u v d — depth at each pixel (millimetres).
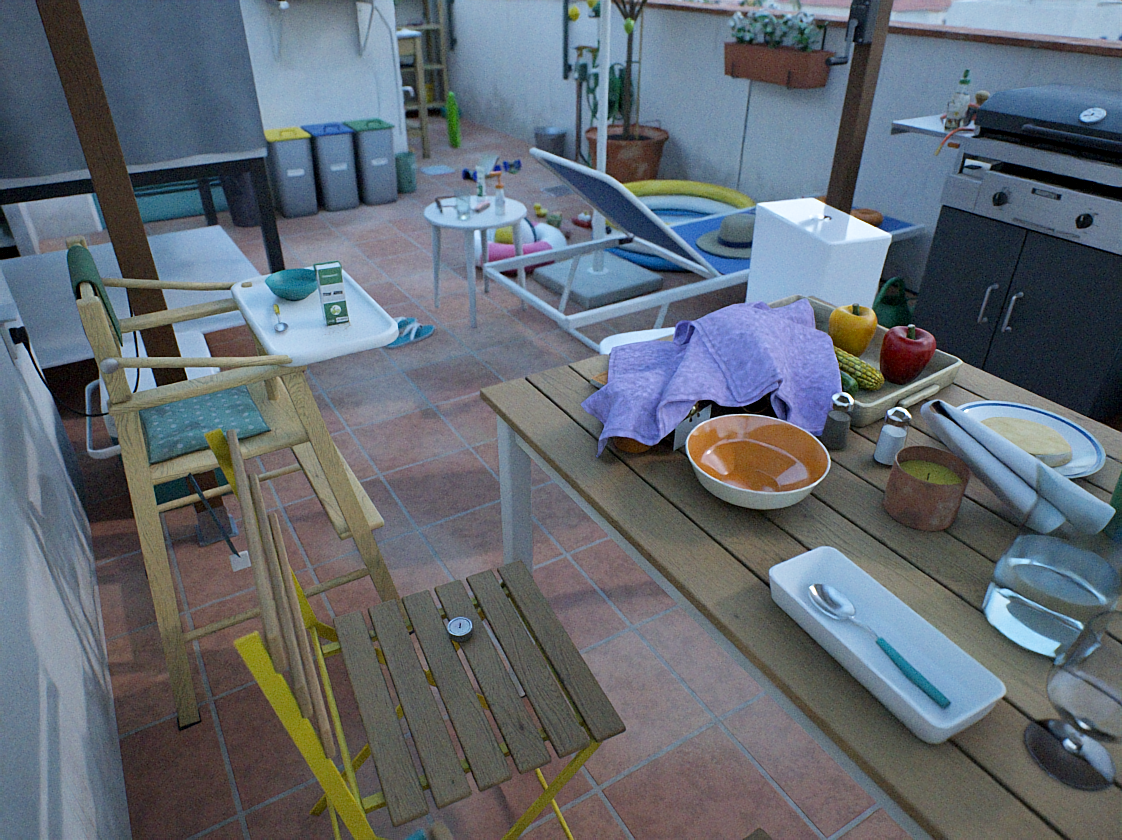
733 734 1588
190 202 4501
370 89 4729
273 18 4264
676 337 1396
